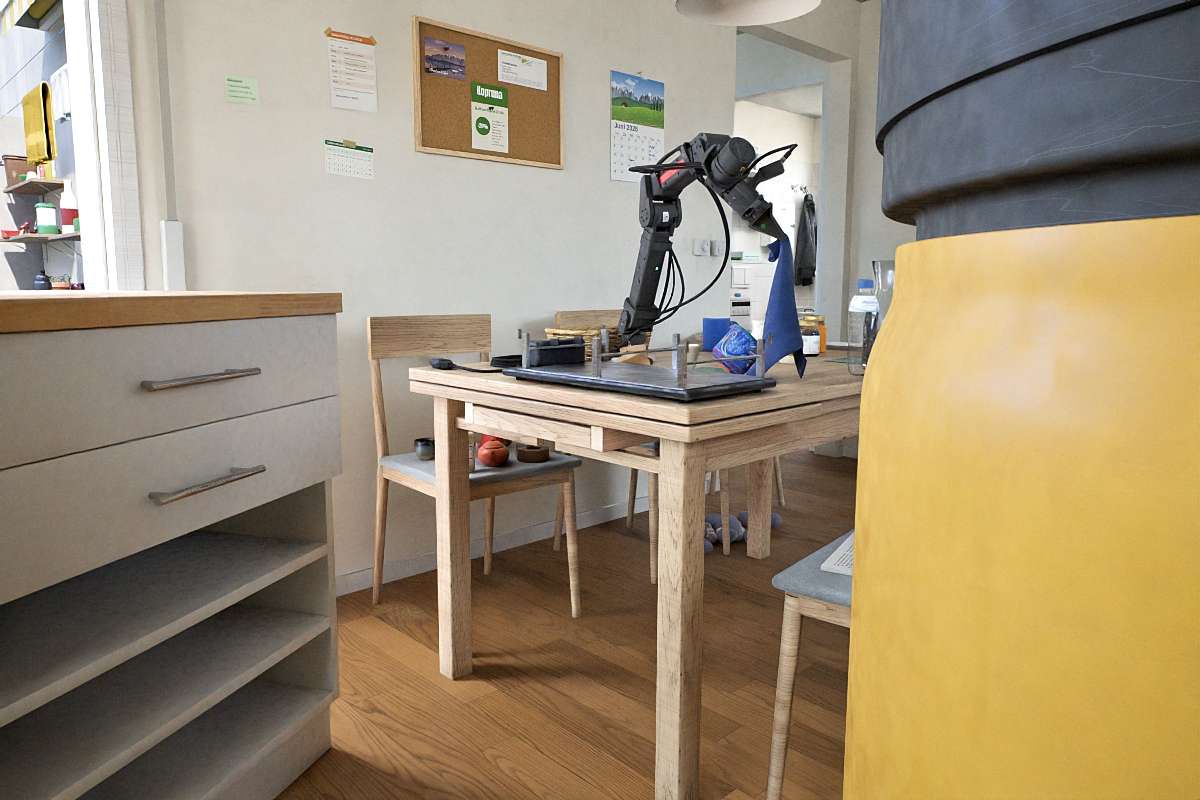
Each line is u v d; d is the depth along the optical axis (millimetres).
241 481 1324
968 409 455
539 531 3033
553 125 2899
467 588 1970
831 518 3334
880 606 567
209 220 2146
